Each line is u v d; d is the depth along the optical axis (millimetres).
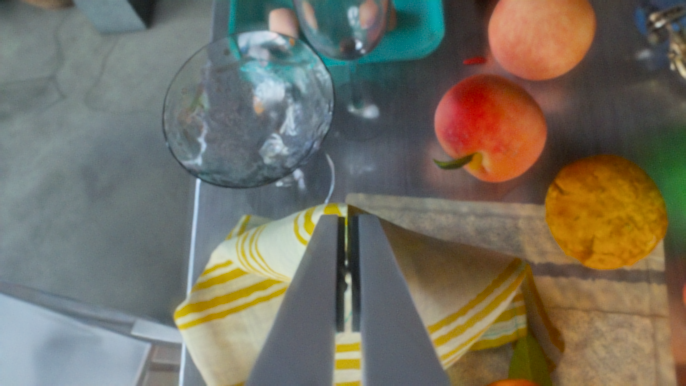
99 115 1463
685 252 381
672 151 406
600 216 372
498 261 321
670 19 408
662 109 417
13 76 1542
